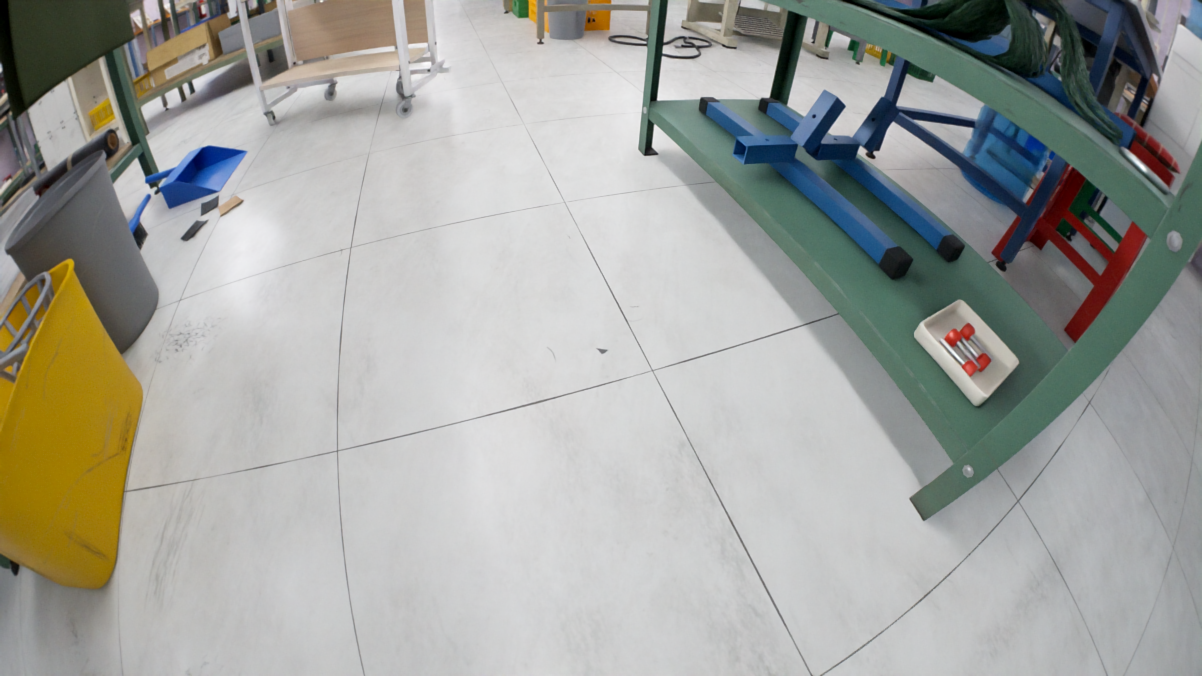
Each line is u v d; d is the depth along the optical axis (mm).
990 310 515
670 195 850
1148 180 184
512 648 328
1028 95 229
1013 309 524
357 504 402
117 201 421
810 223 607
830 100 621
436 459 452
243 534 346
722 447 491
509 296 631
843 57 2266
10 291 270
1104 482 432
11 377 165
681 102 907
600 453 477
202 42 1263
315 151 956
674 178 899
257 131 1096
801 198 655
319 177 859
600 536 413
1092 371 223
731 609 366
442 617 339
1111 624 266
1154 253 157
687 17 2107
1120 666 211
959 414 390
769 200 639
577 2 1647
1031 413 285
